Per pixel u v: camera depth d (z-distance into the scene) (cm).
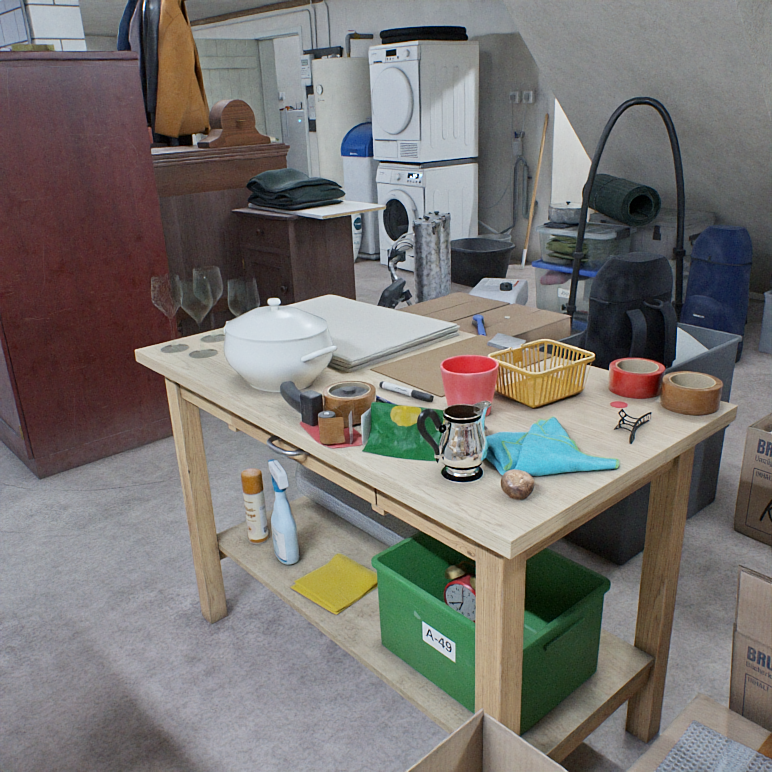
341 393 139.2
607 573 225.3
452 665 146.1
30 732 176.7
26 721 180.0
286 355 148.1
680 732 139.5
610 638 163.8
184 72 390.7
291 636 204.6
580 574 151.7
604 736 169.0
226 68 827.3
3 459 315.6
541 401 144.1
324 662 194.7
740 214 433.4
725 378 241.0
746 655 139.5
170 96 393.6
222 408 170.0
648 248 431.1
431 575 171.2
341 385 142.9
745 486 236.0
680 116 388.8
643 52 363.6
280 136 895.1
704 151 402.5
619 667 155.6
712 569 225.1
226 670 193.4
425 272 407.4
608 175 455.0
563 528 121.1
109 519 266.3
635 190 401.6
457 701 148.4
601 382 153.0
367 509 214.4
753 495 234.8
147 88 397.4
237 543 204.9
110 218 289.3
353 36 686.8
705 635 198.4
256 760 166.7
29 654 202.0
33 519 268.4
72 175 276.2
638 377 142.7
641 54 365.5
